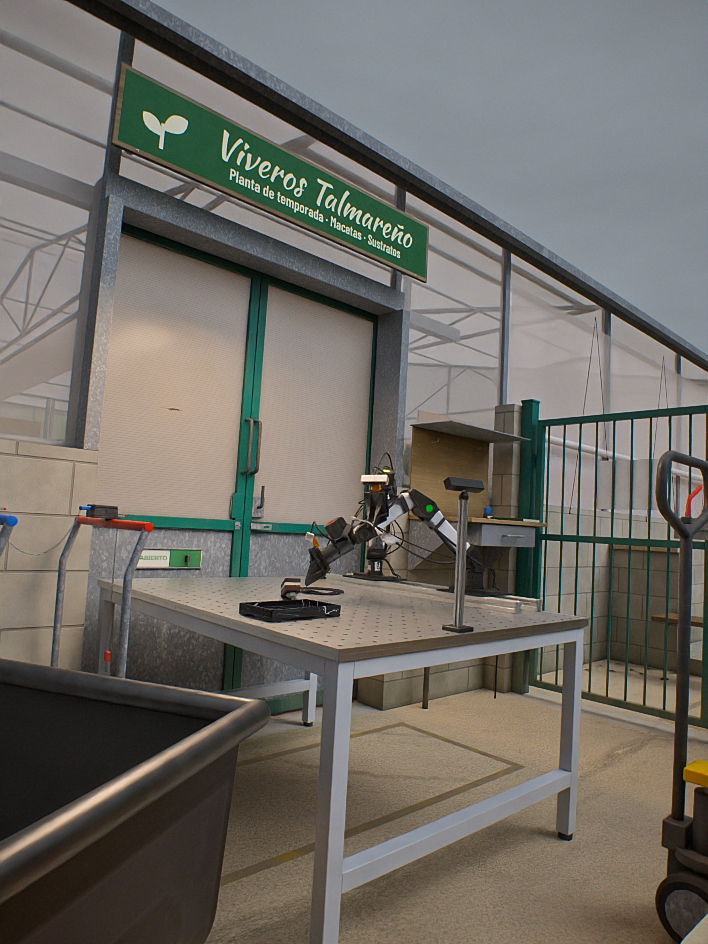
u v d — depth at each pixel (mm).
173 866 917
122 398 2651
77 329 2391
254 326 3089
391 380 3510
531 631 1823
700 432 6811
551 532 4504
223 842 1075
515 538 3435
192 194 2737
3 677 1247
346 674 1354
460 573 1658
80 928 719
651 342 6056
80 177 2406
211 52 2580
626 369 5562
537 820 2110
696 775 1502
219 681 2929
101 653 2336
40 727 1220
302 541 3282
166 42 2599
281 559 3189
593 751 2831
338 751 1333
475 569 2254
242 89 2856
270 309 3181
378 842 1910
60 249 2353
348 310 3517
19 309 2251
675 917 1451
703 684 3073
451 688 3702
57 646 2124
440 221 3898
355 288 3322
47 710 1221
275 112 2981
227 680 2937
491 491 4187
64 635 2236
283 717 3105
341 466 3480
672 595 4729
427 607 2115
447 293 3922
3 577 2106
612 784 2451
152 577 2721
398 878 1712
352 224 3140
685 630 1593
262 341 3119
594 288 4842
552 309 4716
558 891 1679
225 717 1004
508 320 4333
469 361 4062
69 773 1188
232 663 2957
